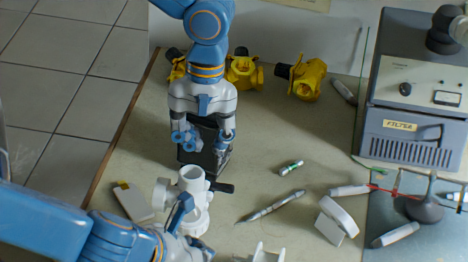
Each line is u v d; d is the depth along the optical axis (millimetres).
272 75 1980
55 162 2893
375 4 1887
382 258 1562
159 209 1501
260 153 1770
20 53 3362
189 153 1671
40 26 3512
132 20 3579
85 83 3234
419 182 1722
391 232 1583
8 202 1054
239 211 1639
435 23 1603
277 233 1600
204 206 1530
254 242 1580
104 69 3307
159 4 1342
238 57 1900
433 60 1609
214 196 1667
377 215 1646
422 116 1669
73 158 2912
